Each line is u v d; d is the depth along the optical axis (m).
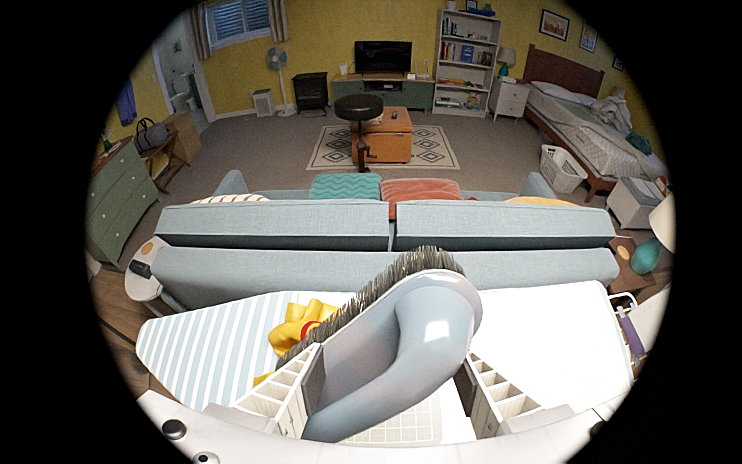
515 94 2.927
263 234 0.703
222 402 0.352
